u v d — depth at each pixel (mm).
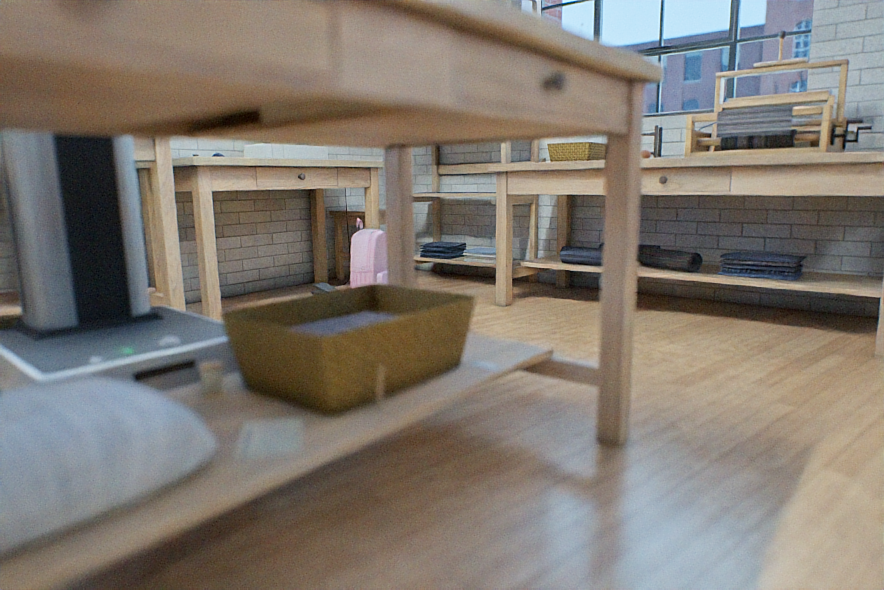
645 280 3286
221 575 962
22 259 1478
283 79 601
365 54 682
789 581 926
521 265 3147
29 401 856
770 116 2211
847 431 1470
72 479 723
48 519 704
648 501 1166
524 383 1861
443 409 1657
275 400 1178
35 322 1497
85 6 457
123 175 1576
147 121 911
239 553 1019
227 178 2674
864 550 999
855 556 984
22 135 1411
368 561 994
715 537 1045
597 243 3429
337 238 3846
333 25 645
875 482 1222
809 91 2680
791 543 1023
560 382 1865
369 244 3117
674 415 1590
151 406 861
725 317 2703
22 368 1240
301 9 609
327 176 3115
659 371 1957
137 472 782
